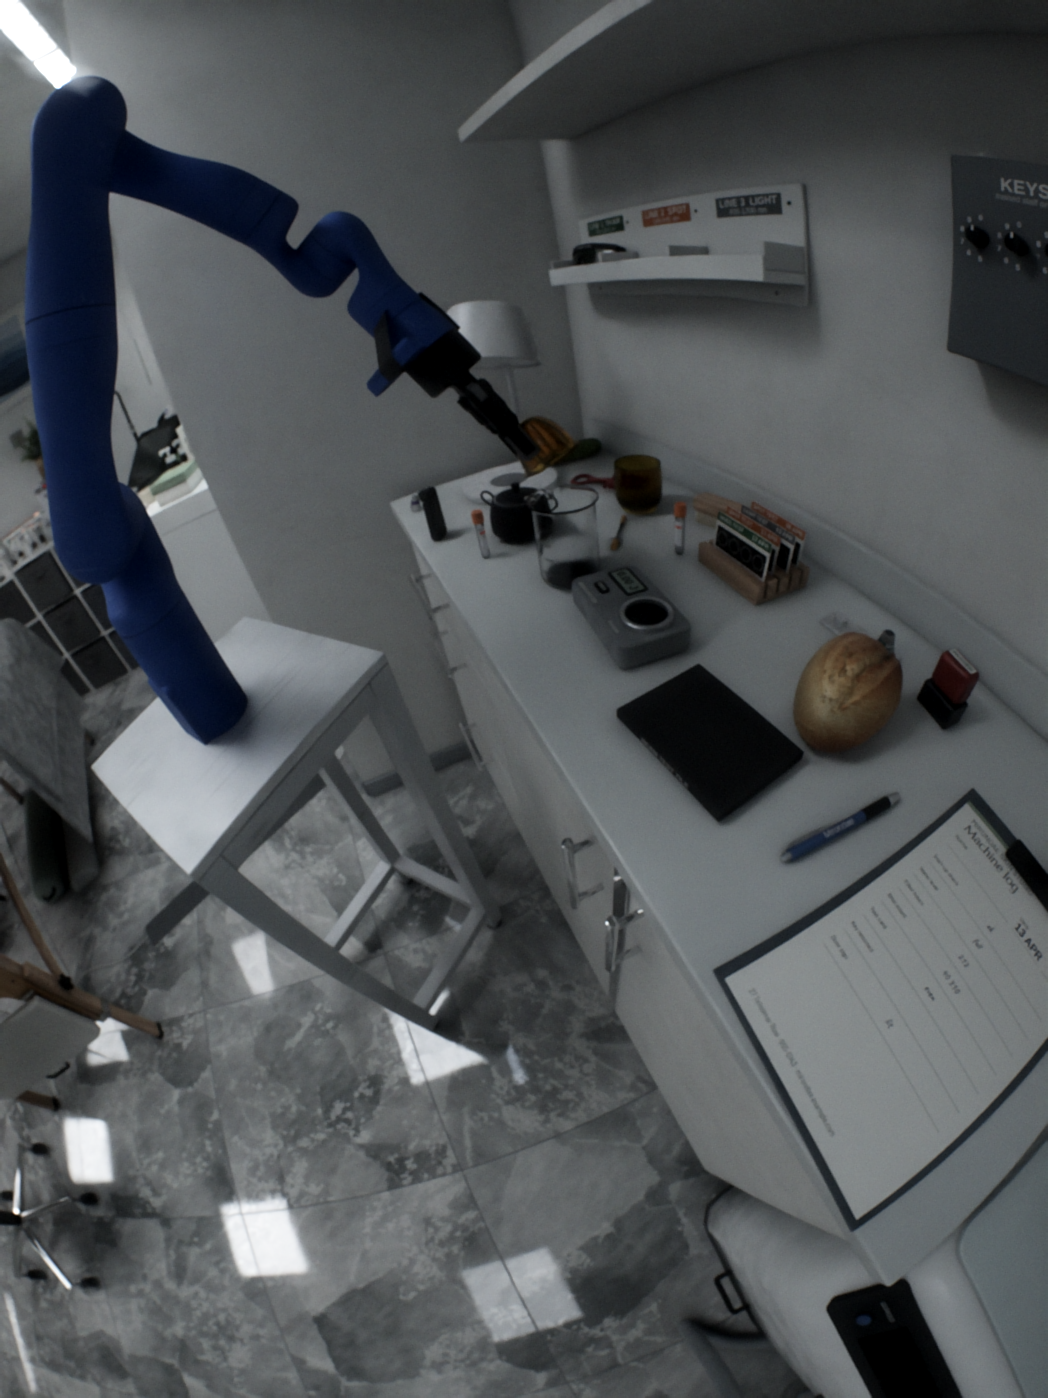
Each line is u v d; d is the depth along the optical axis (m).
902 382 0.386
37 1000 0.715
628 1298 0.525
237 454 0.876
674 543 0.718
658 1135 0.798
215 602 1.415
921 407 0.380
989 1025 0.207
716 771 0.416
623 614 0.545
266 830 0.525
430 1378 0.400
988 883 0.282
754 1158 0.360
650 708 0.481
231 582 1.401
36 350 0.253
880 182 0.253
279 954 1.251
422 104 0.535
